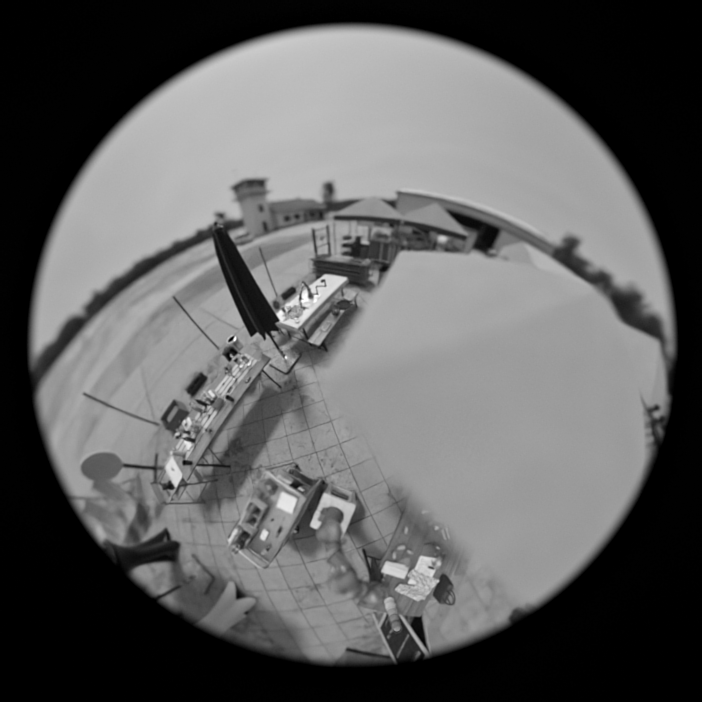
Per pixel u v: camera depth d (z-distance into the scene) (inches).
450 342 13.73
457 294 20.13
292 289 179.66
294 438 77.75
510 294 15.72
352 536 42.09
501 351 11.45
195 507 35.92
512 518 4.33
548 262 121.44
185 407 78.46
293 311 108.86
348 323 143.64
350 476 64.83
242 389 66.86
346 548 37.26
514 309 13.35
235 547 16.39
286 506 32.43
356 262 170.95
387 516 49.14
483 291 18.53
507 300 15.05
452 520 6.57
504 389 10.07
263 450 70.74
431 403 11.95
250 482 56.66
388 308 23.12
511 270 20.26
